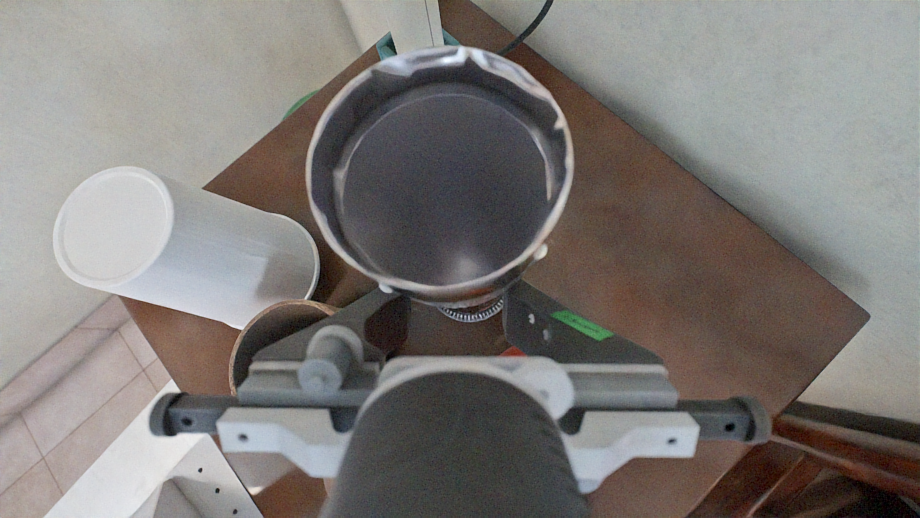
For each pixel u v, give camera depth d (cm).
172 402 11.3
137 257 18.1
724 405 11.3
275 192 34.8
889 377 35.4
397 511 5.6
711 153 32.7
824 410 47.8
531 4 36.4
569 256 30.9
